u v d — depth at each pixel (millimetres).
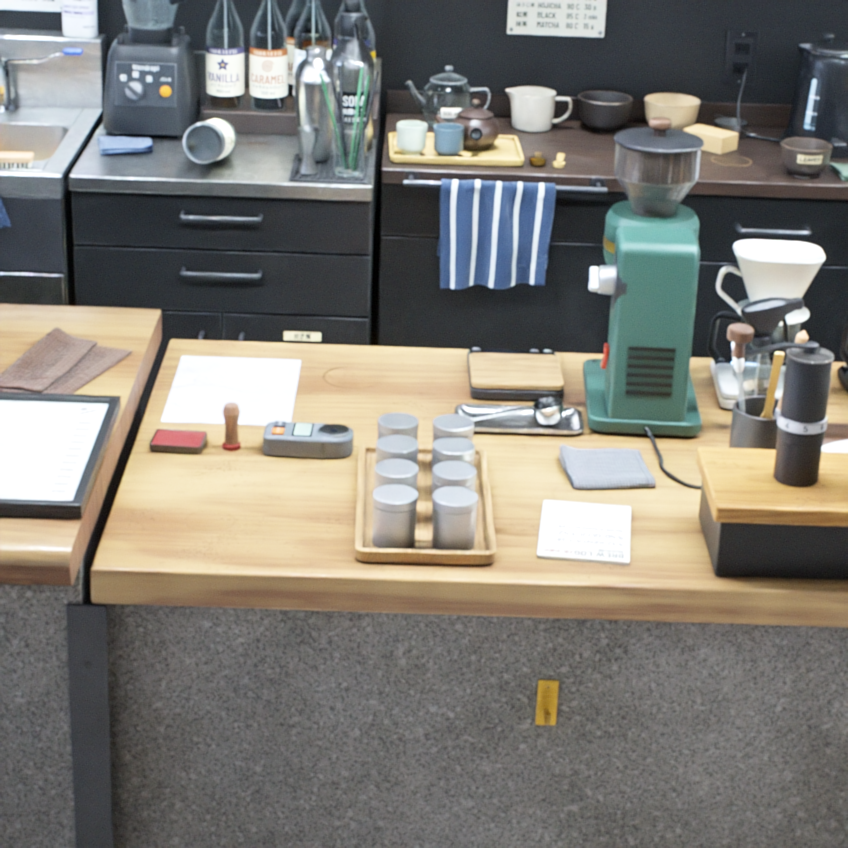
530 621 2243
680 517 2362
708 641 2254
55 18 4265
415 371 2769
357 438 2543
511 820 2348
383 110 4349
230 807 2338
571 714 2291
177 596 2193
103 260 3871
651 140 2552
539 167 3972
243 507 2339
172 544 2242
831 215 3979
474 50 4298
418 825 2350
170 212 3834
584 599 2198
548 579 2199
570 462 2467
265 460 2467
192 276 3847
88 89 4256
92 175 3792
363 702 2283
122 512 2314
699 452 2321
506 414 2598
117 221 3840
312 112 3865
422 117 4312
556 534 2294
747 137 4263
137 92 3996
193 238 3855
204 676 2268
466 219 3895
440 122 4044
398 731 2298
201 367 2749
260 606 2199
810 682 2276
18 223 3826
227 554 2224
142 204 3827
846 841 2362
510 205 3893
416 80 4323
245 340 3938
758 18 4275
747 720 2296
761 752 2313
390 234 3990
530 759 2315
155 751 2307
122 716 2288
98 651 2216
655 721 2295
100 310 2803
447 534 2225
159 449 2473
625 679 2273
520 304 4050
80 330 2725
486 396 2673
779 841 2362
